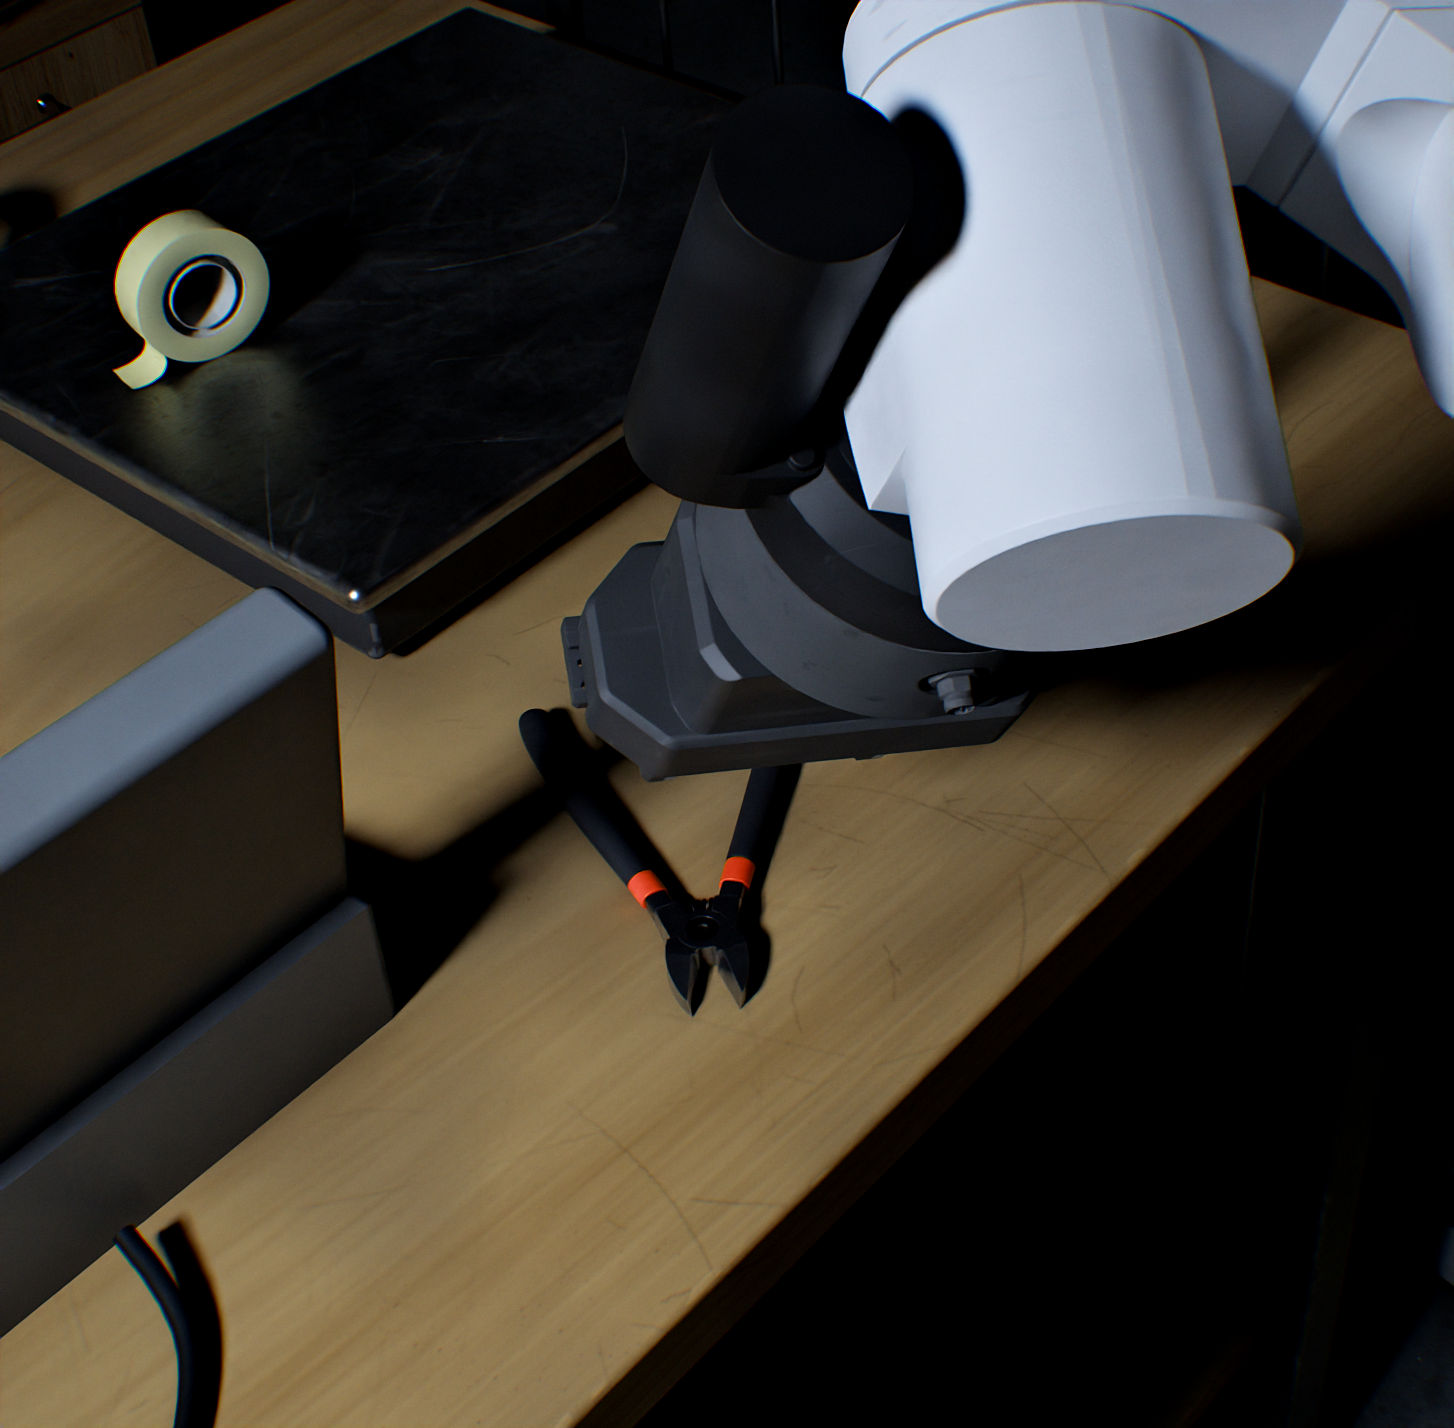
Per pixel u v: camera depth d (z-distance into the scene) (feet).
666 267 3.089
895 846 2.505
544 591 2.870
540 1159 2.228
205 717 1.925
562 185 3.269
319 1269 2.152
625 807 2.578
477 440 2.823
